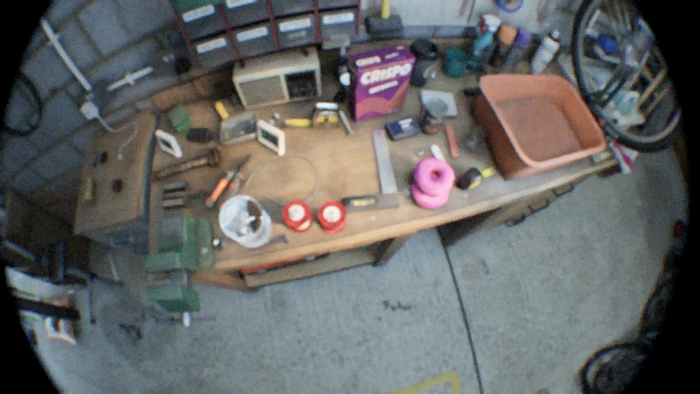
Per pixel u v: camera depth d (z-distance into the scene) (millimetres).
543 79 734
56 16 320
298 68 714
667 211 1580
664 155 1926
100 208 666
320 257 1291
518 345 1286
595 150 615
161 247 571
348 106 813
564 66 998
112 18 466
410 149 773
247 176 740
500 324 1352
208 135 785
